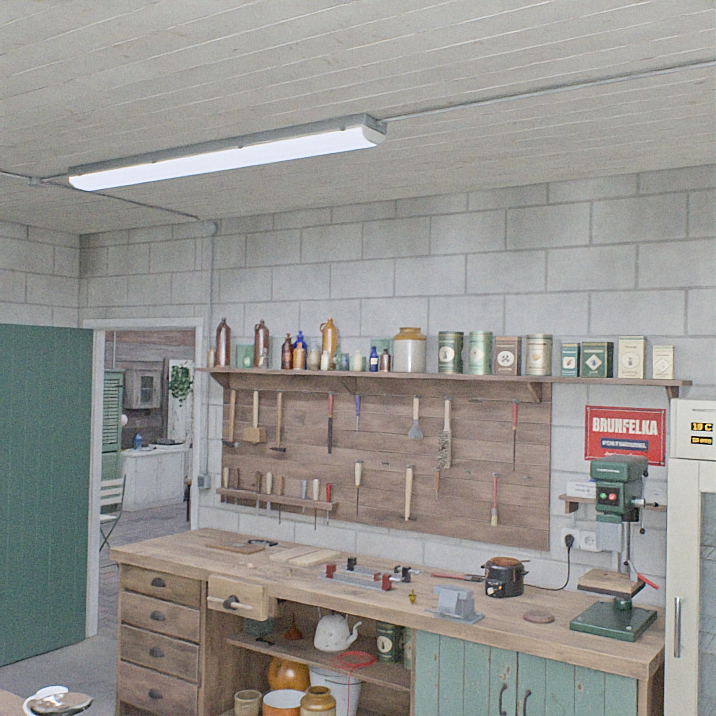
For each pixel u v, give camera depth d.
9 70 2.384
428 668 3.176
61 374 5.142
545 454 3.604
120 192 4.075
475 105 2.552
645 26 1.984
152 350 10.816
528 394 3.655
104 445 9.671
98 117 2.824
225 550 4.160
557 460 3.596
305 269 4.398
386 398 4.067
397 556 4.036
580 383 3.549
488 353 3.696
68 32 2.099
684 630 2.733
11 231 5.026
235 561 3.948
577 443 3.548
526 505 3.647
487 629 3.009
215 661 3.926
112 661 4.958
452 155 3.225
